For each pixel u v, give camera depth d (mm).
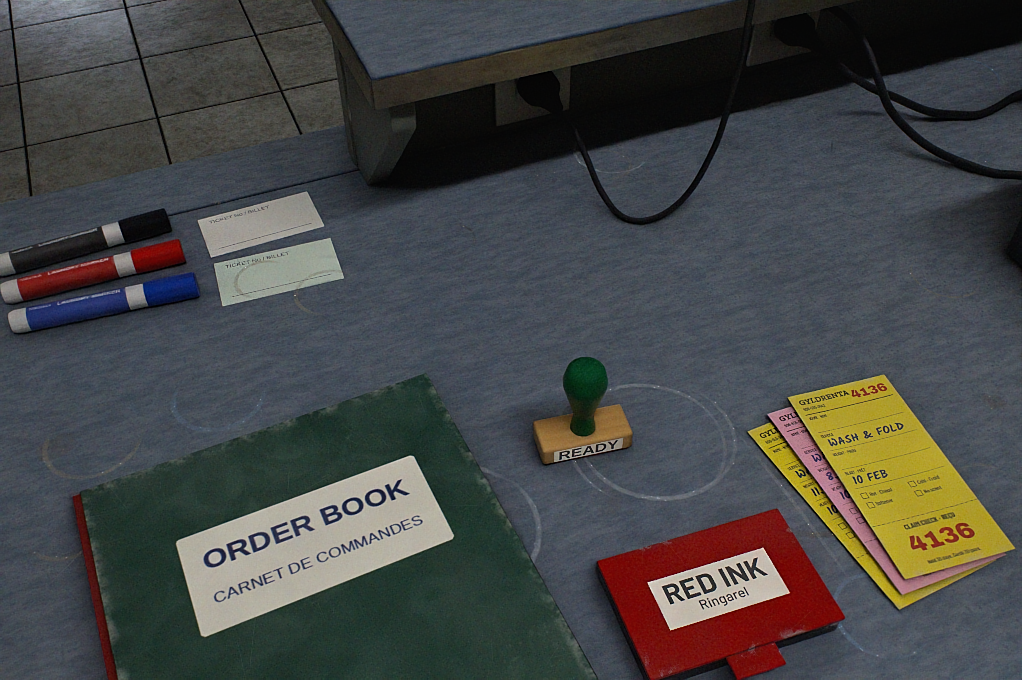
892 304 720
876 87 826
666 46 885
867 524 585
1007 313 712
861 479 606
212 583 548
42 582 571
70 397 670
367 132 763
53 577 573
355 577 549
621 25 680
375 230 789
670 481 614
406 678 507
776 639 522
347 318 719
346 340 704
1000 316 710
